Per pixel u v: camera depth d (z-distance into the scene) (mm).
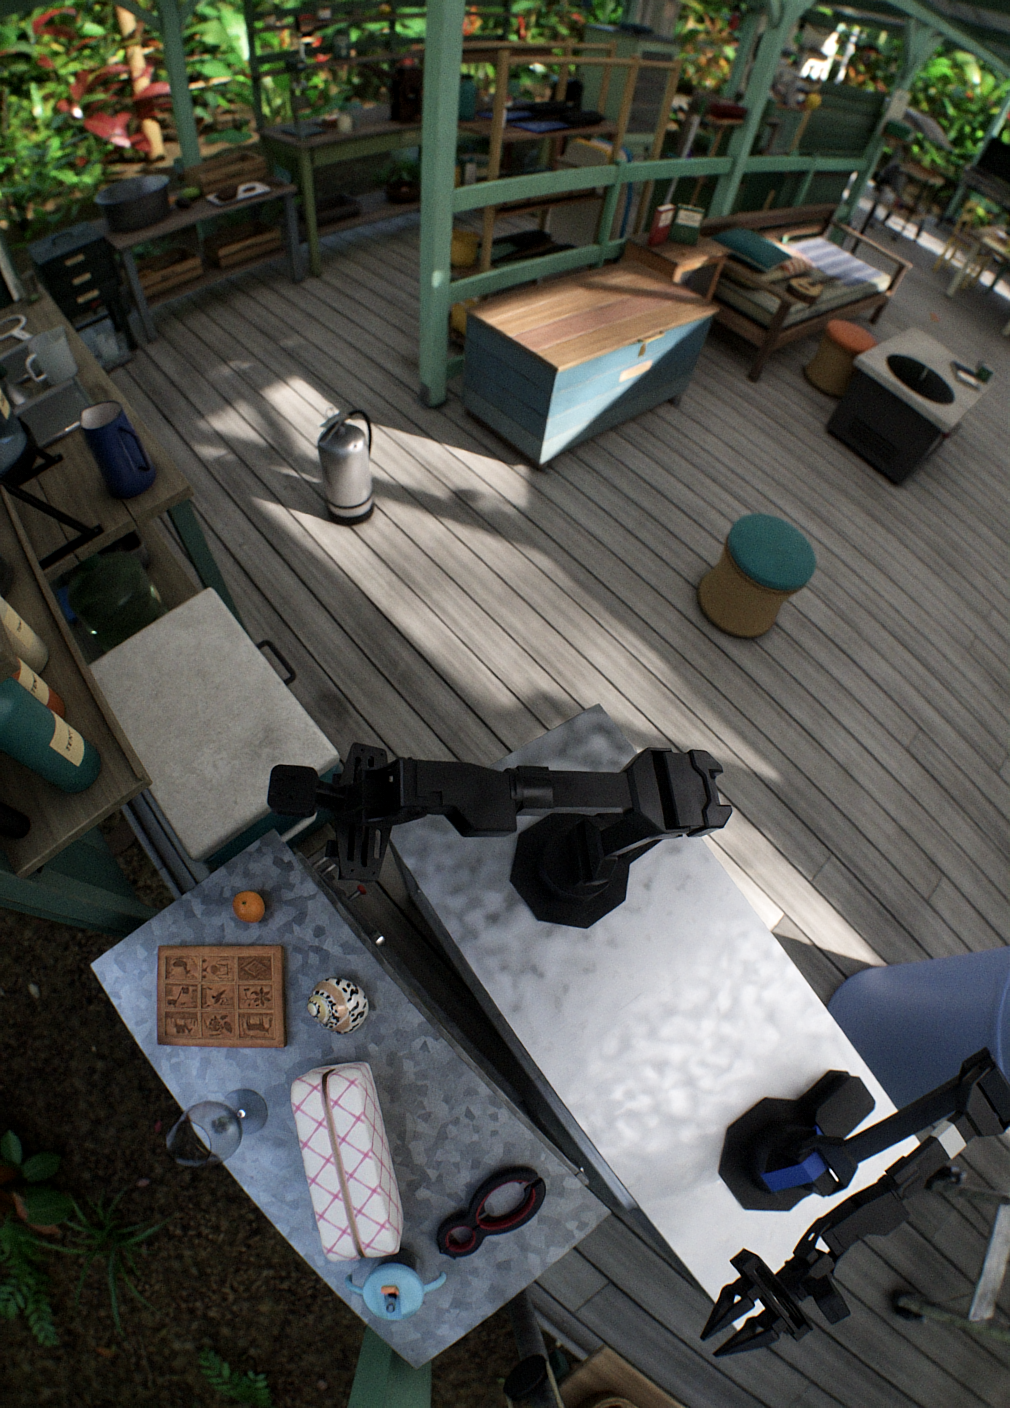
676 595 2358
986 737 2213
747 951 1026
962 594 2574
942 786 2088
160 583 1821
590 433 2617
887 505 2792
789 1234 790
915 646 2385
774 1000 987
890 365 2568
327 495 2254
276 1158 732
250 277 3270
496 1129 786
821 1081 913
